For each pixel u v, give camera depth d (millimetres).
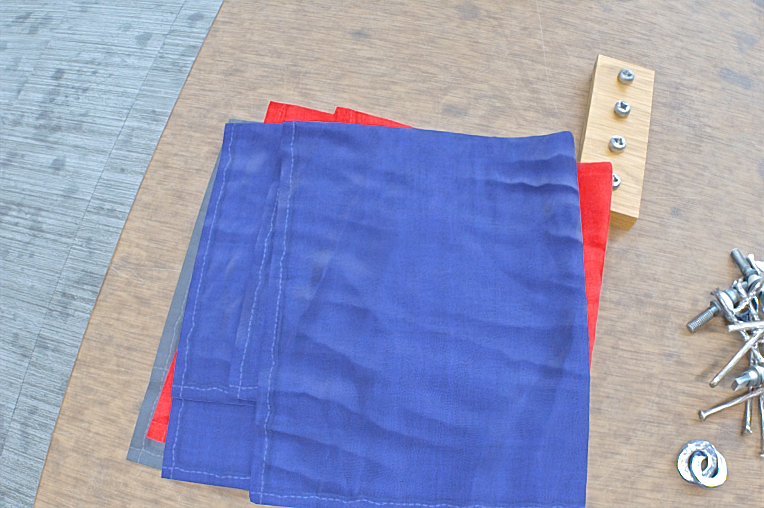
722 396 338
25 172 1423
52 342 1273
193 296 347
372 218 359
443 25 428
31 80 1525
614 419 333
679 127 403
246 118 398
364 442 319
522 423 319
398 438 319
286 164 371
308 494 311
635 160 376
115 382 335
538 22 432
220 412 326
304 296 342
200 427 324
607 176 355
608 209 352
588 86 413
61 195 1401
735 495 317
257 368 329
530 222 357
